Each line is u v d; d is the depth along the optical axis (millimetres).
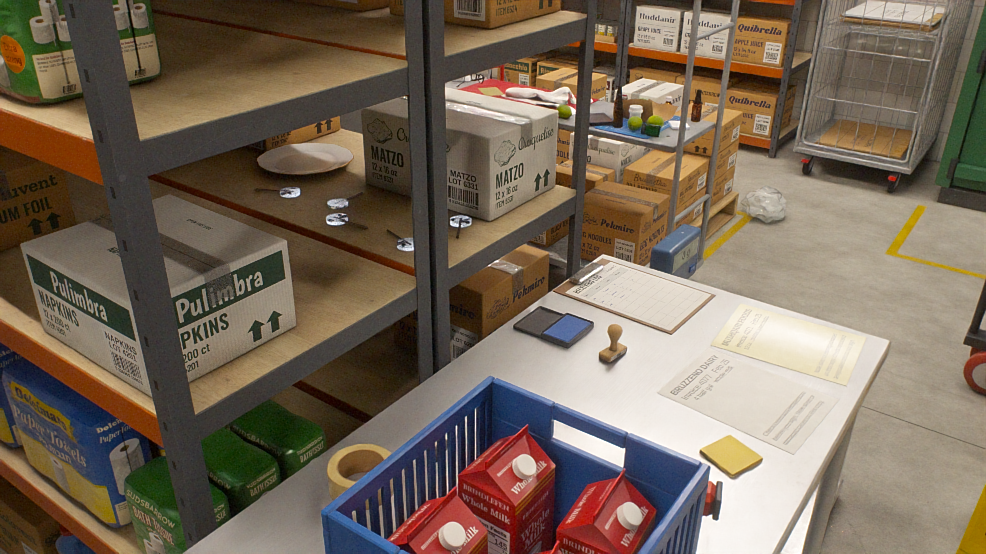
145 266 1101
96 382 1335
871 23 4734
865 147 5060
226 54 1485
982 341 3099
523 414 1121
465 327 2078
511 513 1020
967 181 4760
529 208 1989
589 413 1525
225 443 1596
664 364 1674
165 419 1221
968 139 4675
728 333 1783
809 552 2025
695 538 1019
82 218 1908
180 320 1268
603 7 6539
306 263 1712
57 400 1589
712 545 1237
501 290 2061
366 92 1354
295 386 2154
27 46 1119
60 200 1811
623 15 5798
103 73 978
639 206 3443
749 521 1282
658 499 1036
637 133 3212
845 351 1723
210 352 1335
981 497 2294
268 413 1683
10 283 1620
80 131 1074
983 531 2298
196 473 1282
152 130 1081
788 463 1406
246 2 1992
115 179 1037
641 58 6510
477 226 1890
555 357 1693
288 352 1408
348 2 1892
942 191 4827
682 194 3966
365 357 2228
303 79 1329
